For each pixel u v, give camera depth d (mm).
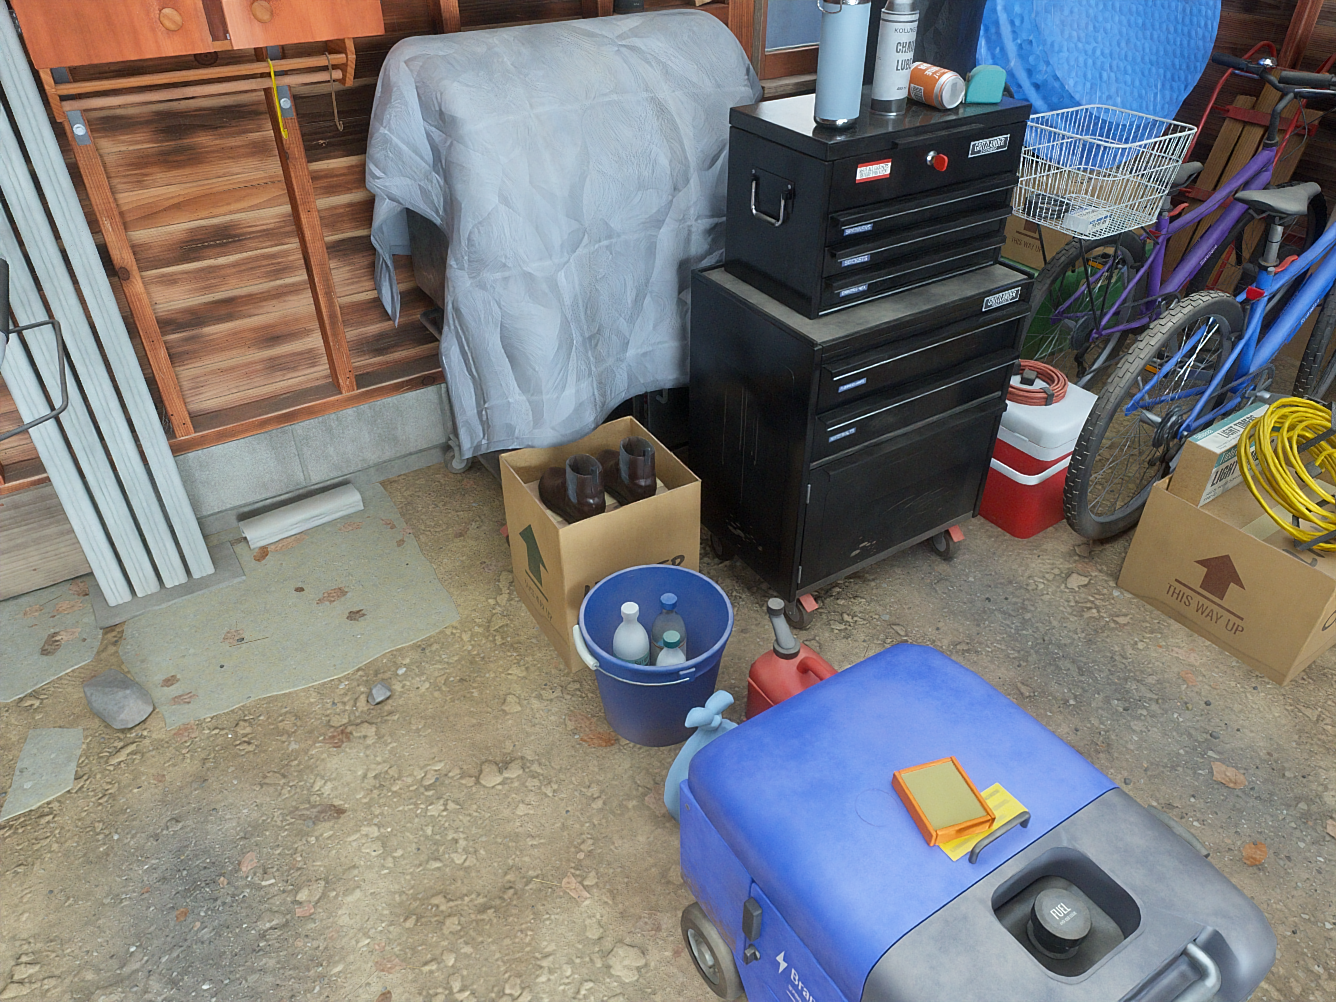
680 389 2409
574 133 1866
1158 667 2090
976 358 2011
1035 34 2693
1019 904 1134
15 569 2219
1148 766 1873
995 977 1003
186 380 2332
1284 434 1997
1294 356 3285
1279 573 1962
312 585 2304
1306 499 1943
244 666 2084
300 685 2039
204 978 1528
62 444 1999
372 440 2596
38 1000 1497
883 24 1681
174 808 1789
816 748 1255
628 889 1651
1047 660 2108
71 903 1631
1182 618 2189
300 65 1906
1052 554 2407
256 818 1771
